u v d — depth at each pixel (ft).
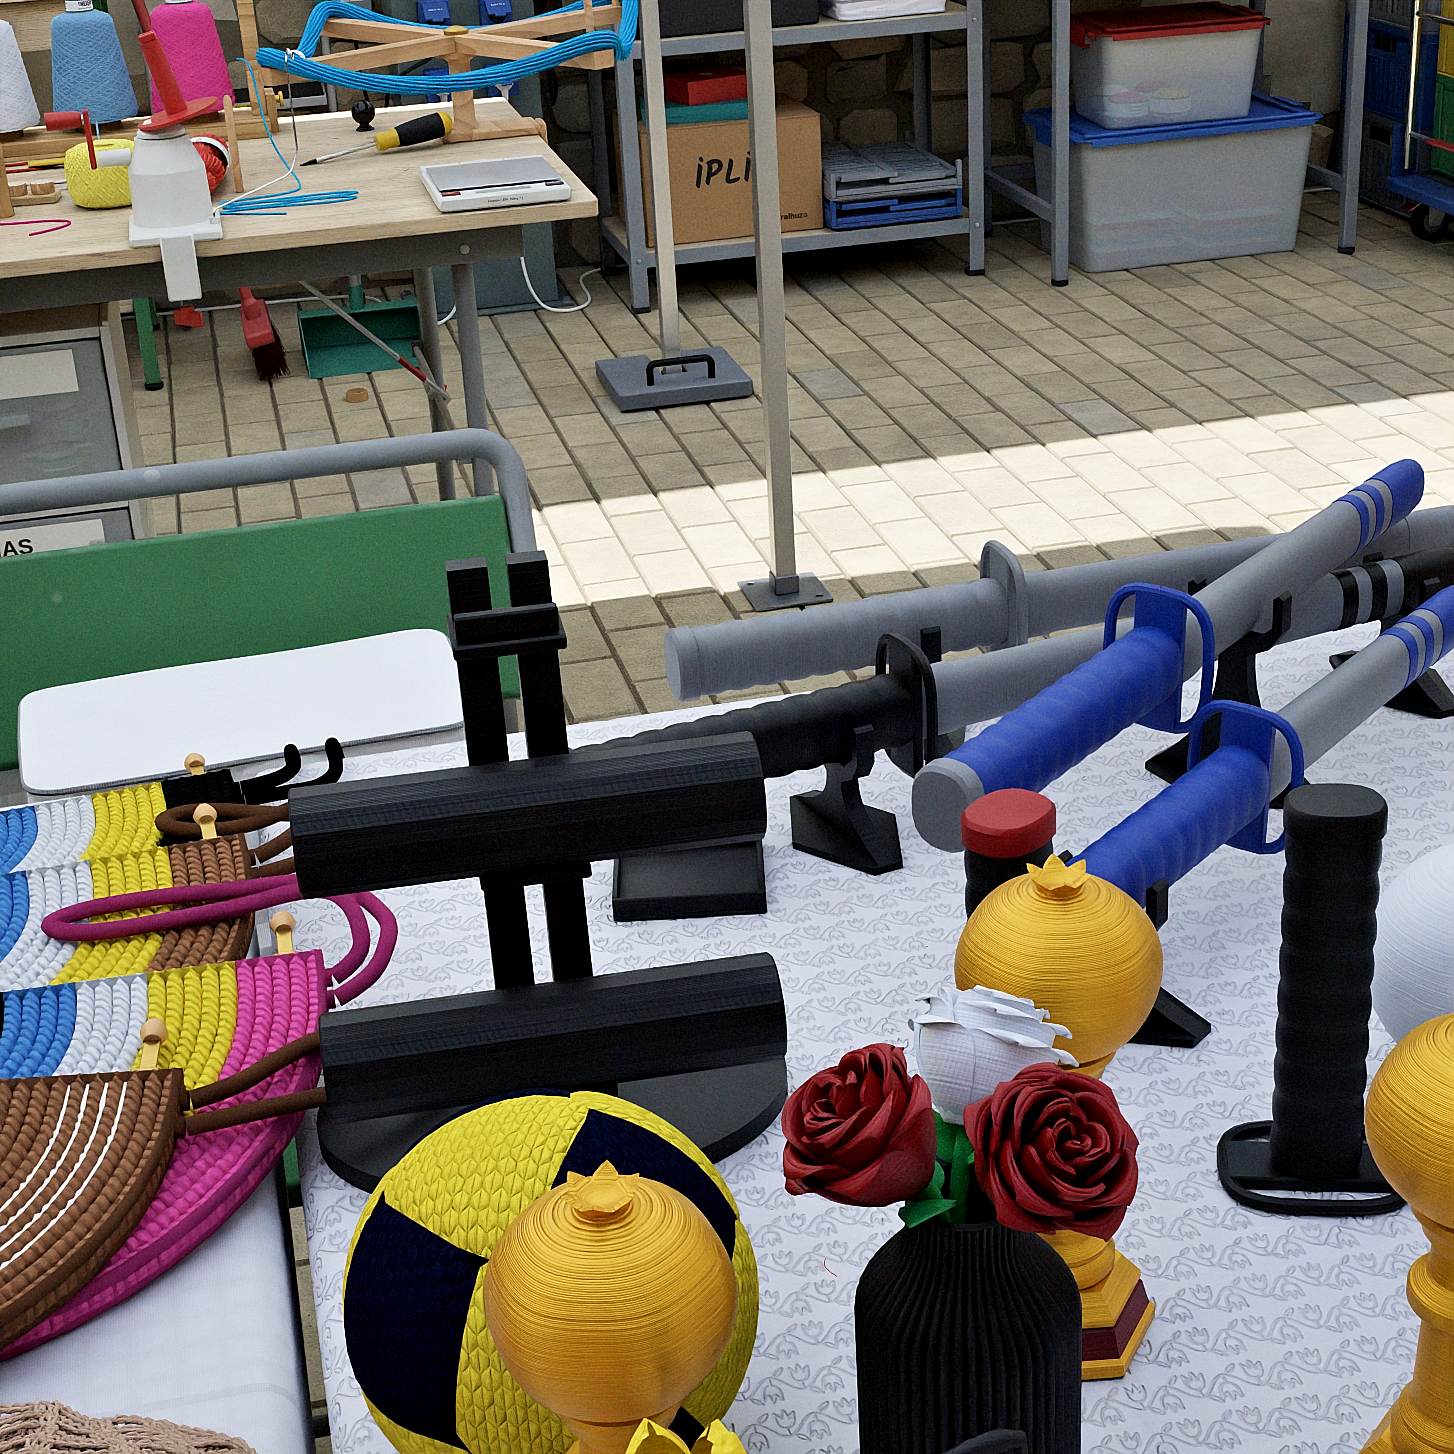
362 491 13.625
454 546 5.661
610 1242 2.056
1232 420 13.949
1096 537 12.285
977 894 2.889
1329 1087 2.969
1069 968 2.512
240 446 14.538
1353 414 13.923
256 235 8.551
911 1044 3.413
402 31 10.099
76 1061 3.280
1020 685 4.020
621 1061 3.059
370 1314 2.440
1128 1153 2.207
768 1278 2.942
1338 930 2.876
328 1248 3.058
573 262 18.323
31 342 8.842
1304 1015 2.934
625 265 18.232
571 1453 2.230
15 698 5.462
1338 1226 2.977
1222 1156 3.090
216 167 9.205
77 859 3.992
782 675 4.215
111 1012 3.380
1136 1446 2.638
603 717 10.583
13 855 4.007
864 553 12.253
